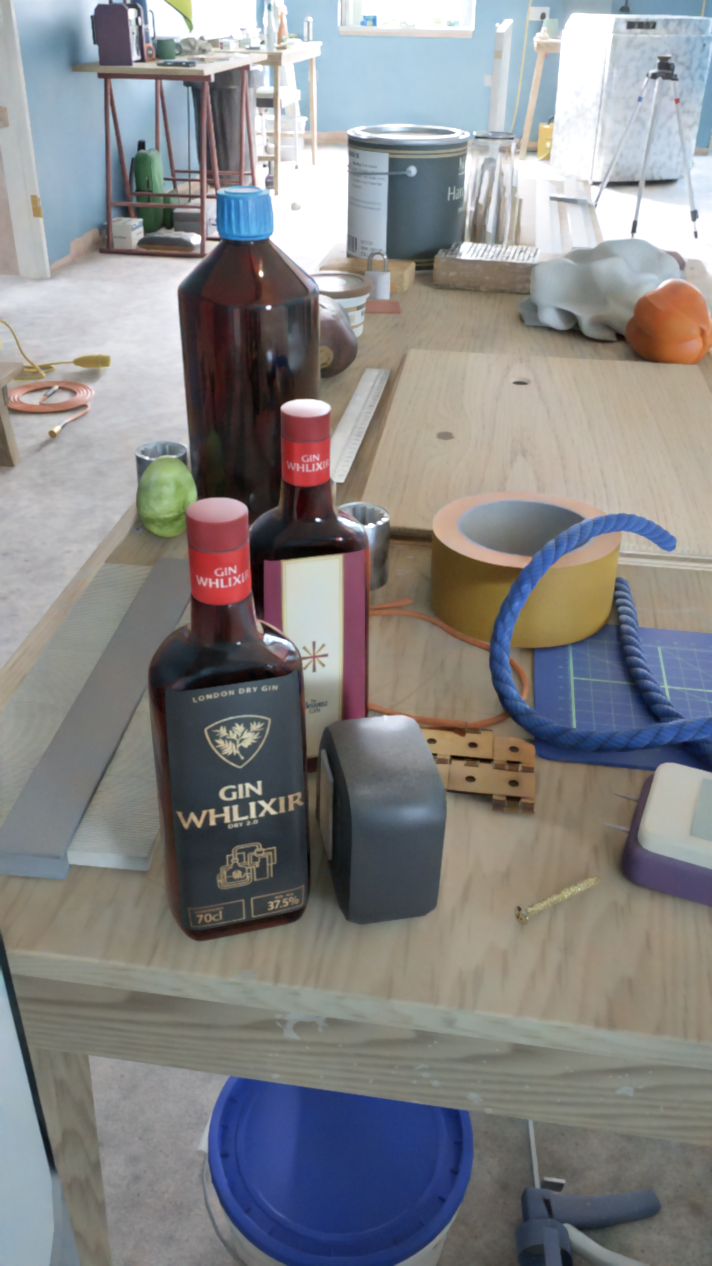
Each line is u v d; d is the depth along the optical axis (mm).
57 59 4493
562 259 1143
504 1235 1103
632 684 563
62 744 494
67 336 3858
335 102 8465
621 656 586
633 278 1116
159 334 3897
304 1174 990
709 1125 413
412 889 406
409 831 389
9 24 4088
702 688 560
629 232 5652
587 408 895
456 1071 419
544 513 645
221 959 404
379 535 632
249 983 396
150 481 673
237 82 5727
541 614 580
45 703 527
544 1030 384
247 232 635
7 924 417
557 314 1126
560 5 7886
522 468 782
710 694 556
